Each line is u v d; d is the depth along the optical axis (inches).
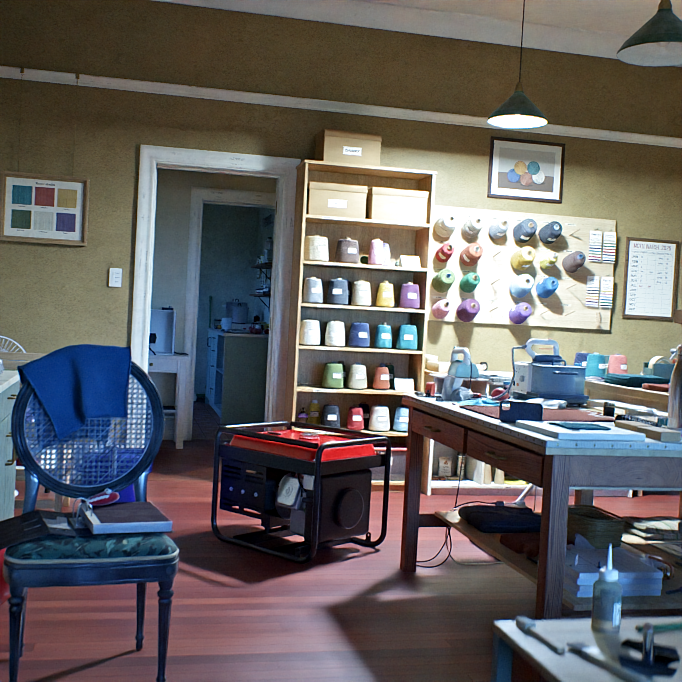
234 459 180.13
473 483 244.85
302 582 157.04
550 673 43.20
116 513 114.64
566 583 121.93
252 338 367.31
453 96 254.48
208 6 238.36
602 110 264.55
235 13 240.43
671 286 271.12
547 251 261.10
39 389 118.77
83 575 104.14
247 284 452.75
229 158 240.94
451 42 253.75
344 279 245.28
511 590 158.92
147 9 235.47
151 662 118.43
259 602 145.07
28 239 230.17
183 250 313.46
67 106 232.06
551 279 254.94
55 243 231.63
